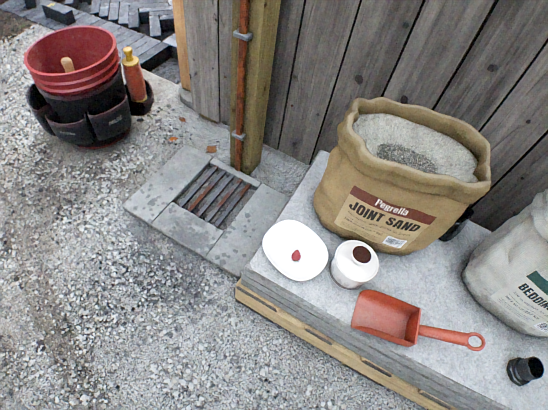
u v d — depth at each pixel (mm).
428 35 717
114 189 1151
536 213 587
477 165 656
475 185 565
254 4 738
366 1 734
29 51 1001
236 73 920
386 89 870
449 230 848
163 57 1699
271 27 818
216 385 848
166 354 878
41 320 882
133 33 1728
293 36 897
